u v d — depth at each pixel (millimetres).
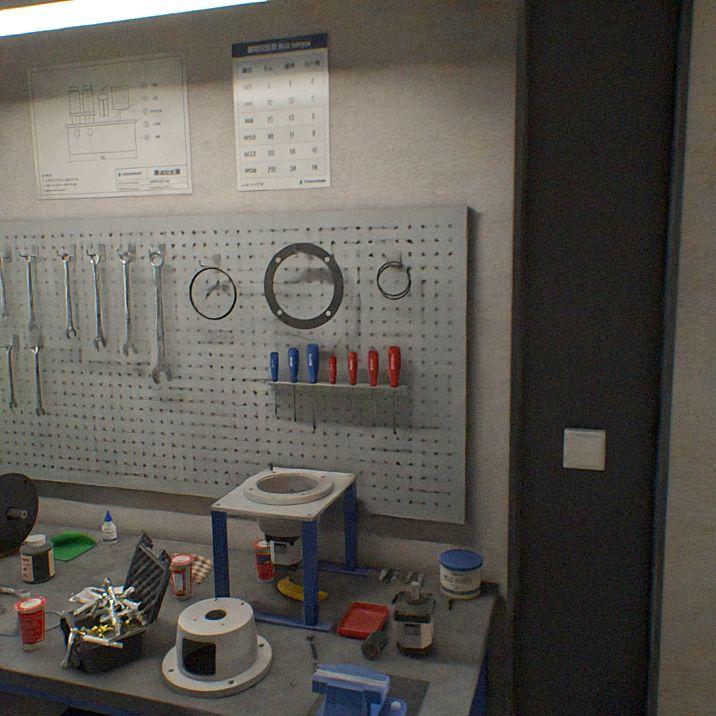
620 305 1676
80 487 2462
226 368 2185
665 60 1574
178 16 2093
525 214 1711
